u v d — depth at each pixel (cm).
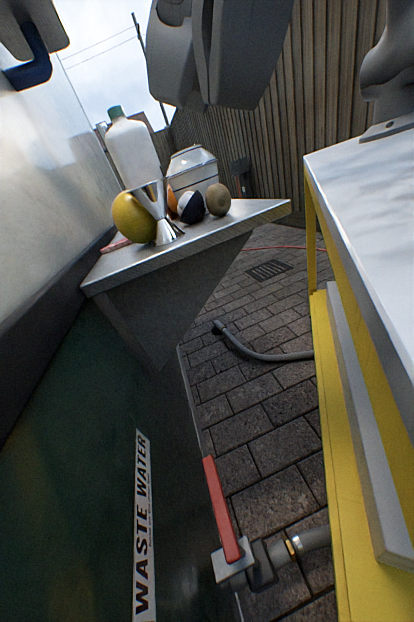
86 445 18.5
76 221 40.8
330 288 70.2
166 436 38.3
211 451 64.9
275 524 48.1
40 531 12.2
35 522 12.2
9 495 11.5
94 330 29.0
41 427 15.1
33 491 12.8
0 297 16.4
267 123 181.4
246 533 48.4
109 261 34.0
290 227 208.9
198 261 37.4
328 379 55.8
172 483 32.3
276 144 181.5
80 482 16.3
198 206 34.6
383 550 26.8
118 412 26.0
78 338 24.4
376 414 7.8
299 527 46.5
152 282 37.0
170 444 38.5
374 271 8.0
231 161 269.3
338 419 47.6
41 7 34.0
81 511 15.3
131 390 32.3
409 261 7.9
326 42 113.8
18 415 12.7
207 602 27.2
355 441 40.2
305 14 117.6
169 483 31.3
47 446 14.9
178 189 39.3
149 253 29.4
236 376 84.6
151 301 38.7
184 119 367.6
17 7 32.7
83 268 31.3
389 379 6.0
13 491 11.8
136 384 35.1
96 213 59.8
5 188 23.1
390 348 5.8
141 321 40.1
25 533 11.5
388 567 30.4
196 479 44.6
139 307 38.6
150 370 45.9
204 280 39.6
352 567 31.4
